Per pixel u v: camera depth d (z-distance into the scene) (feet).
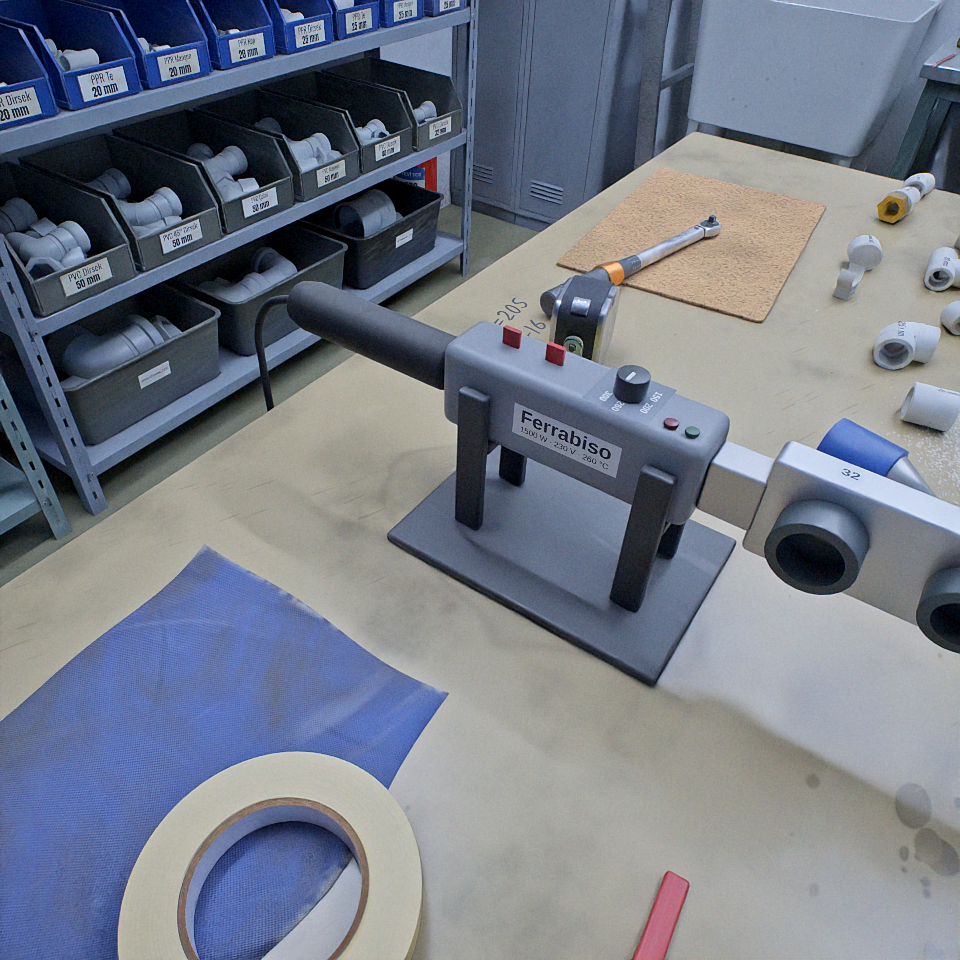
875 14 7.278
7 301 4.400
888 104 7.142
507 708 1.419
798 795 1.319
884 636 1.581
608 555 1.680
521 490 1.824
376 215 7.547
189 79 4.856
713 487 1.358
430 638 1.528
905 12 7.147
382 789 1.228
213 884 1.170
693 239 2.867
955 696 1.481
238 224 5.631
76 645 1.479
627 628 1.535
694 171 3.512
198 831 1.165
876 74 6.544
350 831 1.178
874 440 1.833
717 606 1.621
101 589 1.582
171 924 1.070
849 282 2.598
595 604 1.577
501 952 1.121
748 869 1.224
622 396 1.373
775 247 2.920
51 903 1.141
